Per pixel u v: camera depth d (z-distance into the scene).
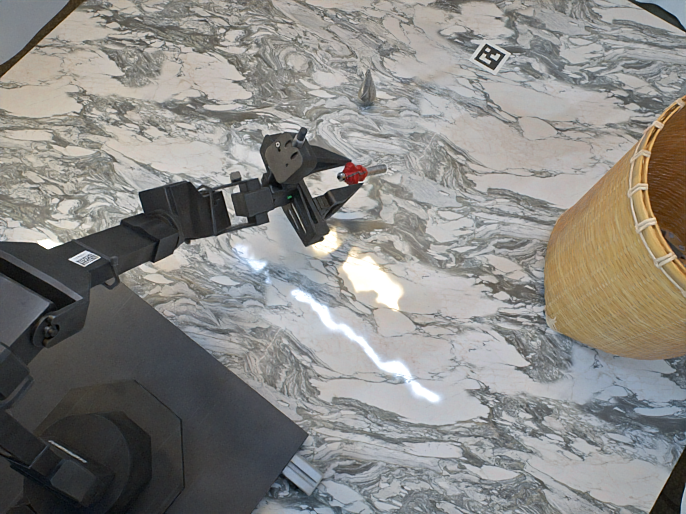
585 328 0.721
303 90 0.925
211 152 0.892
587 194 0.695
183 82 0.931
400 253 0.839
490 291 0.820
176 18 0.970
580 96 0.917
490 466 0.748
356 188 0.736
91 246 0.471
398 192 0.869
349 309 0.814
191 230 0.582
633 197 0.528
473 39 0.952
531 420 0.765
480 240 0.844
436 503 0.735
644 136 0.547
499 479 0.743
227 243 0.846
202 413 0.737
